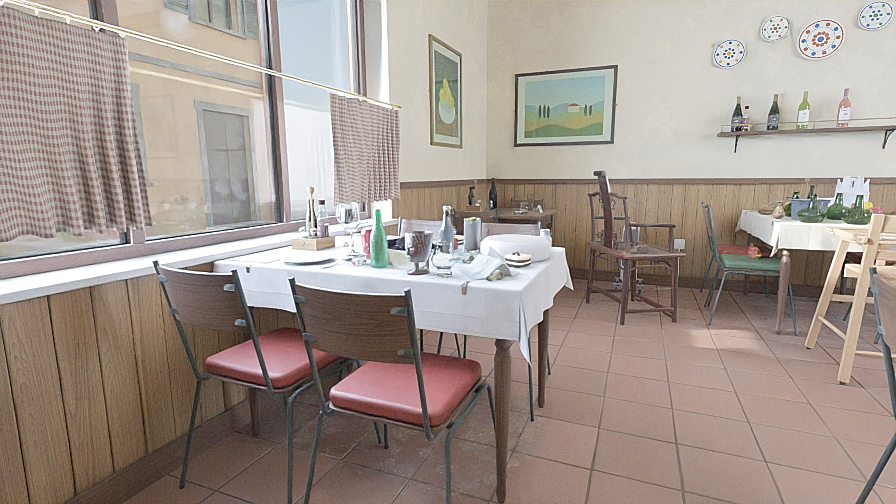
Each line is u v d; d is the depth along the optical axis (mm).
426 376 1423
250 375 1479
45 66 1251
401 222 2772
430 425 1219
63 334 1366
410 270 1532
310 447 1842
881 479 1653
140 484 1594
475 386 1461
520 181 4789
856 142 3730
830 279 2683
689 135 4161
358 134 2598
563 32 4429
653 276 4445
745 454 1789
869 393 2287
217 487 1615
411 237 1492
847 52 3668
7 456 1265
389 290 1488
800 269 4001
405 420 1243
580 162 4552
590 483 1624
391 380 1397
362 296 1064
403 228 2767
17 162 1201
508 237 1849
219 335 1871
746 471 1688
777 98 3815
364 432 1944
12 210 1205
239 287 1274
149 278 1591
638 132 4314
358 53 2965
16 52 1189
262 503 1534
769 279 4099
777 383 2387
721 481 1633
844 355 2367
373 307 1067
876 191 3731
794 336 3065
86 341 1423
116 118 1426
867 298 2691
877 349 2849
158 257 1709
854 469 1706
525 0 4517
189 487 1618
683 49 4078
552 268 1779
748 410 2117
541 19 4487
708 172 4149
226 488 1609
